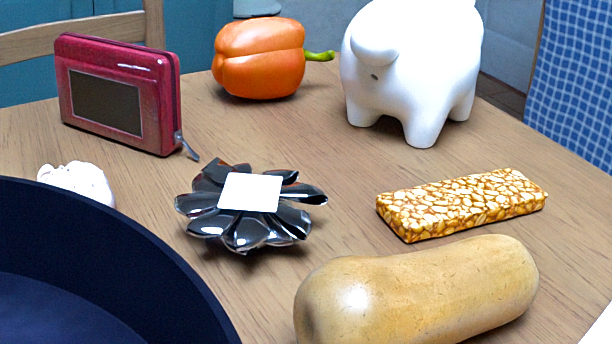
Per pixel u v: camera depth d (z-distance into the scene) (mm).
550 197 430
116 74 439
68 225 298
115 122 463
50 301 305
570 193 436
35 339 279
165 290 262
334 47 2794
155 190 415
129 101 445
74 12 1686
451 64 455
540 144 507
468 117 548
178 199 358
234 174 377
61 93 482
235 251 343
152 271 268
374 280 254
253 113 532
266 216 356
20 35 809
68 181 359
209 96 561
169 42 1888
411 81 455
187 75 607
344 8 2721
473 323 274
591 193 437
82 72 458
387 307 248
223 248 363
